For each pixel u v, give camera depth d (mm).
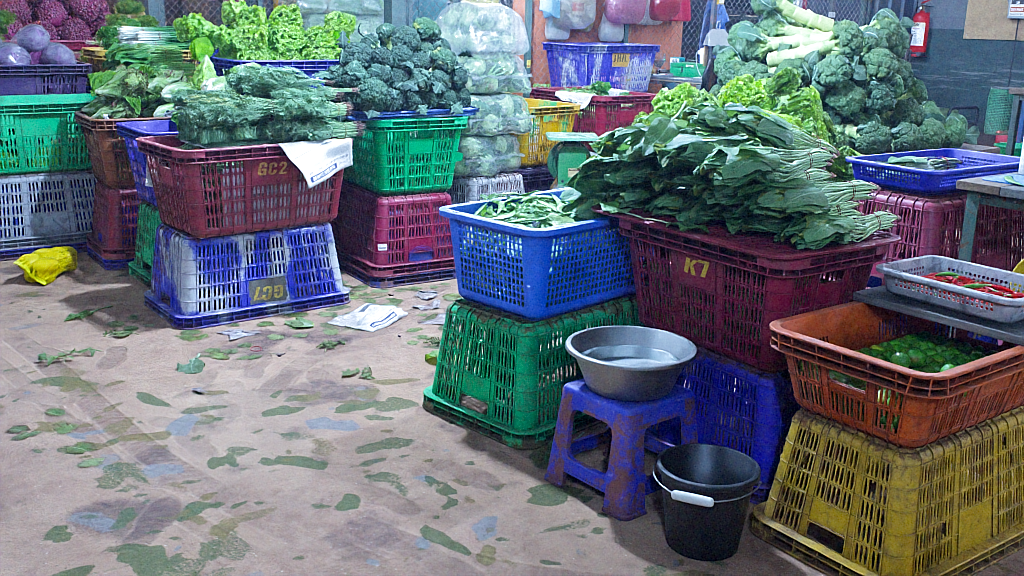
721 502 2115
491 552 2192
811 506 2181
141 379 3162
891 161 3052
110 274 4388
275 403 2994
